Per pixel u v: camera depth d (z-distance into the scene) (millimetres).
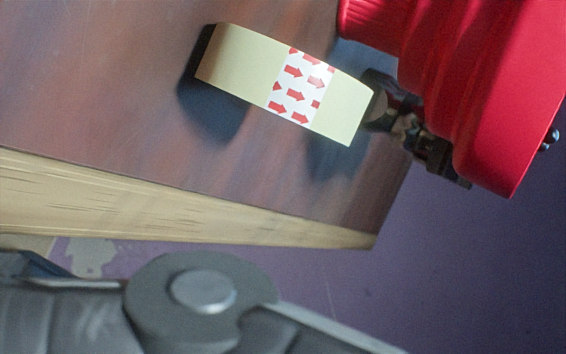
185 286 69
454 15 281
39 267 899
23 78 149
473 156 290
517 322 817
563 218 818
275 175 350
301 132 359
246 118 279
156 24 188
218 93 244
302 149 375
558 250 815
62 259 974
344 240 632
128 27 177
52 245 976
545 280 815
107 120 187
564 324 805
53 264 884
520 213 830
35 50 149
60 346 64
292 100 193
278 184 362
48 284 69
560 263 813
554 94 254
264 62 193
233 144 279
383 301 858
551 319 809
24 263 900
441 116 303
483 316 827
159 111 211
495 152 280
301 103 194
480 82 270
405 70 313
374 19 319
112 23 170
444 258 846
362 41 337
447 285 842
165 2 187
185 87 219
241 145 287
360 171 560
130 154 206
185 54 210
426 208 858
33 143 162
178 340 63
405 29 306
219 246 919
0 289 67
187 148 241
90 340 64
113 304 67
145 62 191
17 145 157
